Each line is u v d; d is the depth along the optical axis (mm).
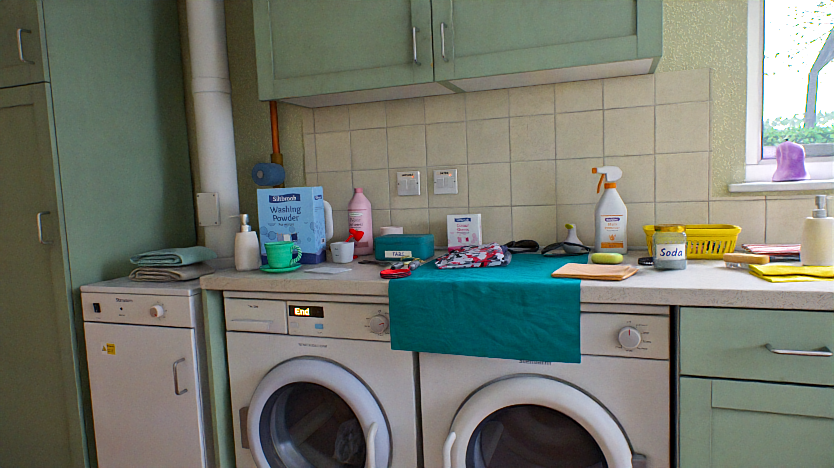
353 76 1645
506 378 1332
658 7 1345
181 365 1607
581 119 1729
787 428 1090
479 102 1836
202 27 1901
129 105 1982
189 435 1624
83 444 1801
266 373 1570
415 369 1429
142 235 2032
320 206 1734
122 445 1726
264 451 1554
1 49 1750
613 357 1233
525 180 1809
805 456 1084
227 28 2158
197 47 1909
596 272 1288
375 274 1455
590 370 1252
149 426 1677
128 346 1673
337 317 1465
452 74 1540
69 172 1760
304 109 2068
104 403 1735
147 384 1662
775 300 1062
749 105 1689
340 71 1667
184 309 1584
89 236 1826
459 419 1334
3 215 1828
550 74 1593
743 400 1105
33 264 1802
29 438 1899
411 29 1576
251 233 1623
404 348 1343
